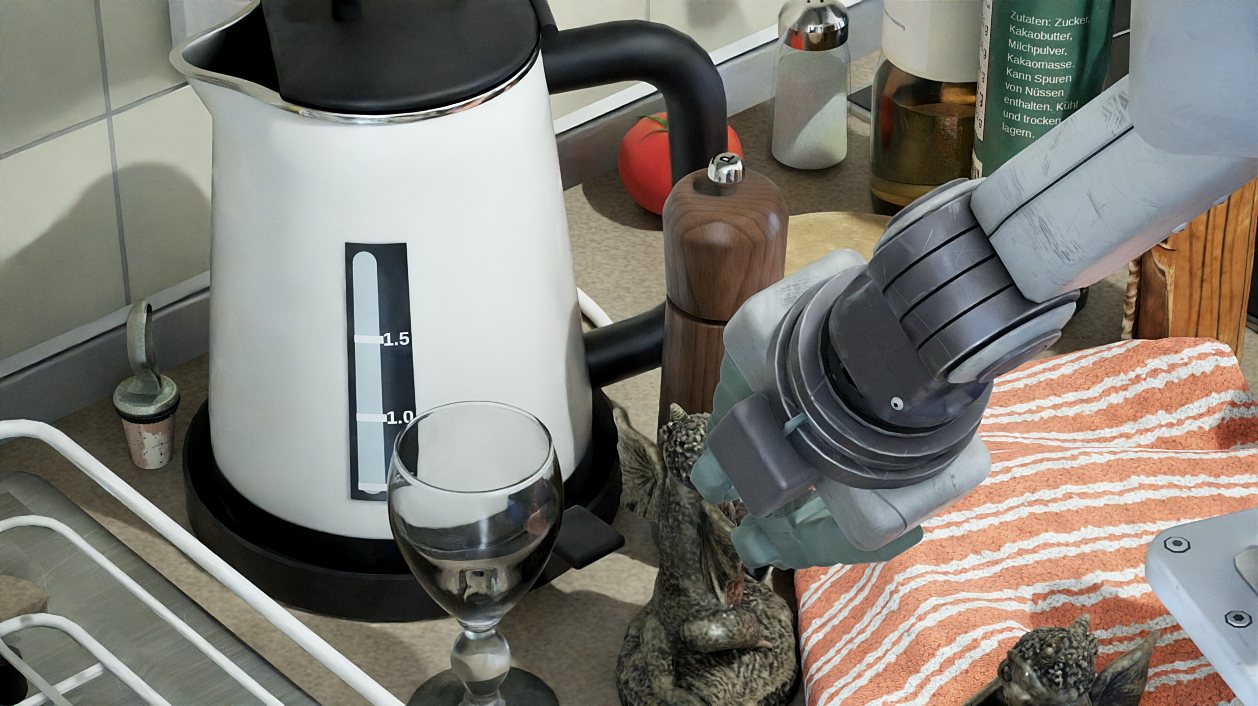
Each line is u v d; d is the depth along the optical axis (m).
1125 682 1.089
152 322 1.401
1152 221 0.868
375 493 1.244
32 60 1.302
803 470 0.999
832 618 1.226
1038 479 1.254
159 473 1.346
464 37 1.198
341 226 1.193
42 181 1.332
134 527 1.316
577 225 1.508
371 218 1.190
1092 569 1.218
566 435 1.280
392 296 1.204
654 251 1.490
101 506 1.327
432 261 1.202
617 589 1.282
